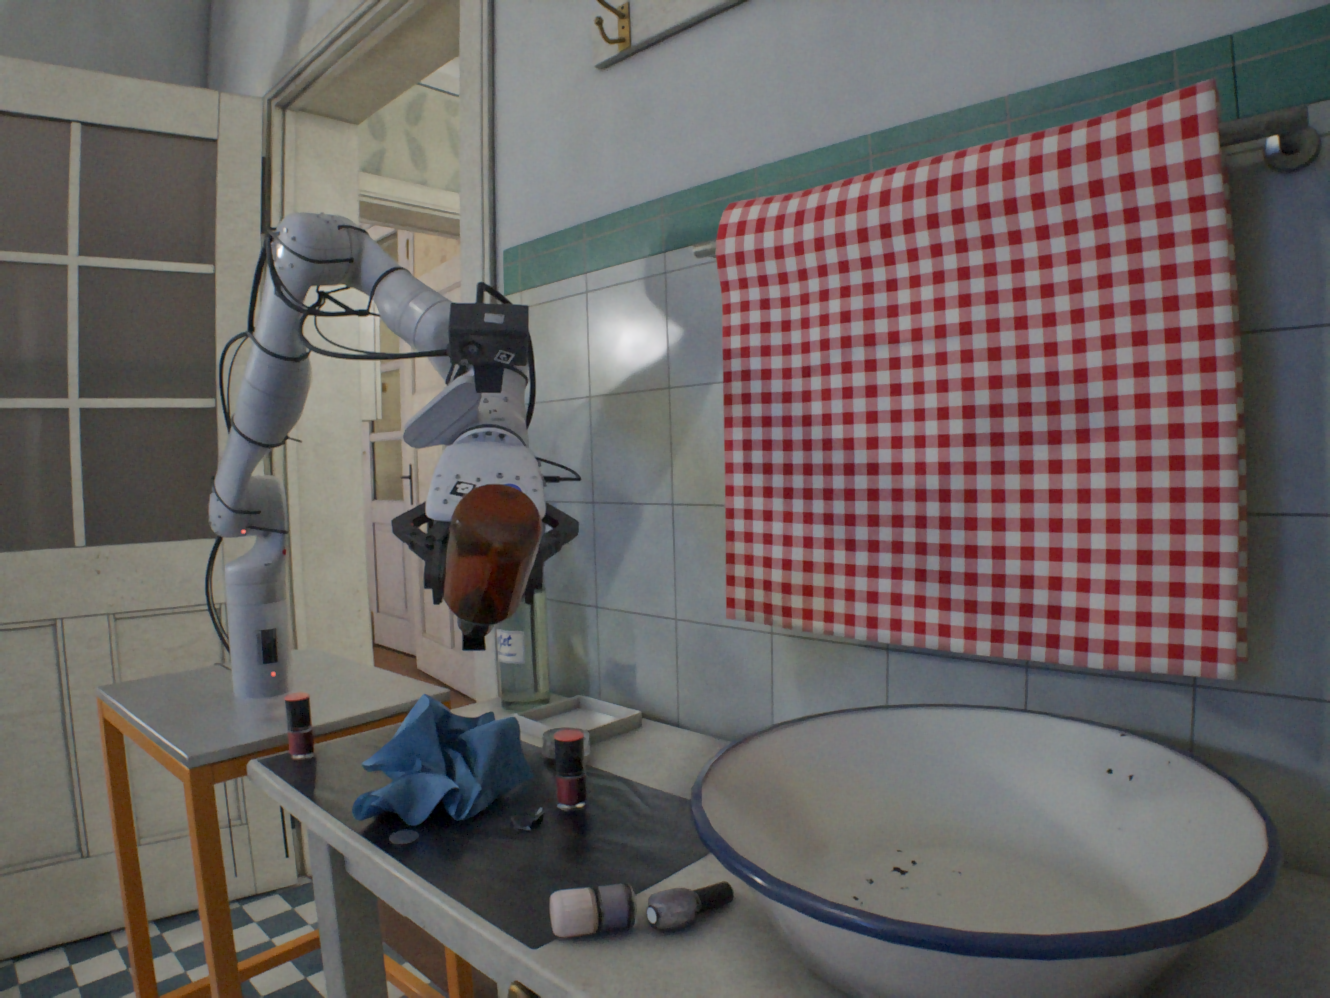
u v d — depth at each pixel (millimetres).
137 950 1168
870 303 729
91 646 1698
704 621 1009
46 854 1635
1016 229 628
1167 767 558
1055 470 622
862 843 658
